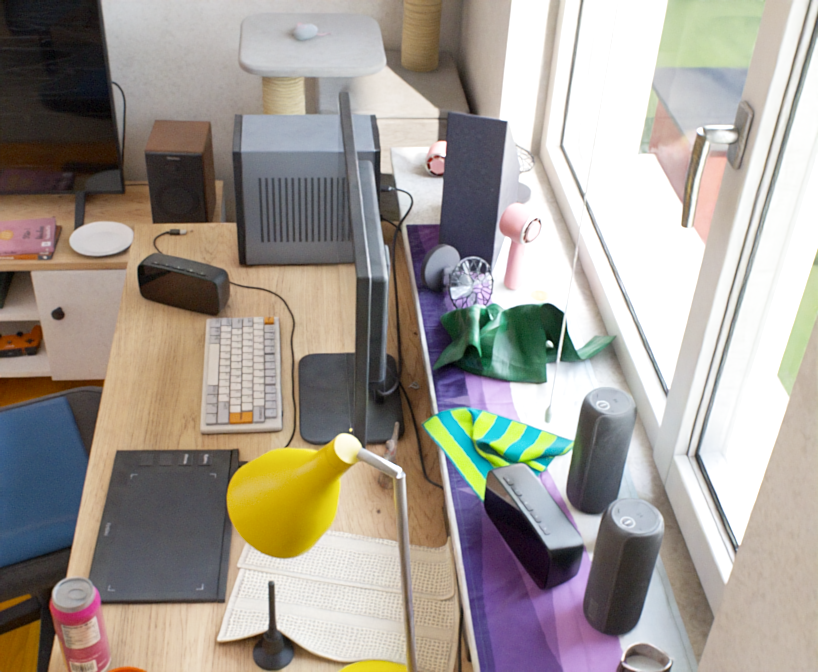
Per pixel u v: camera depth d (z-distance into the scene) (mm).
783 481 972
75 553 1573
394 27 2745
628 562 1253
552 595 1392
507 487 1421
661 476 1510
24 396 2939
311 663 1443
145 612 1496
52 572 1907
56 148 2633
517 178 2061
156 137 2610
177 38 2715
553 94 2185
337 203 2087
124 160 2906
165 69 2762
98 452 1737
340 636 1475
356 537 1606
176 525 1610
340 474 1136
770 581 1003
